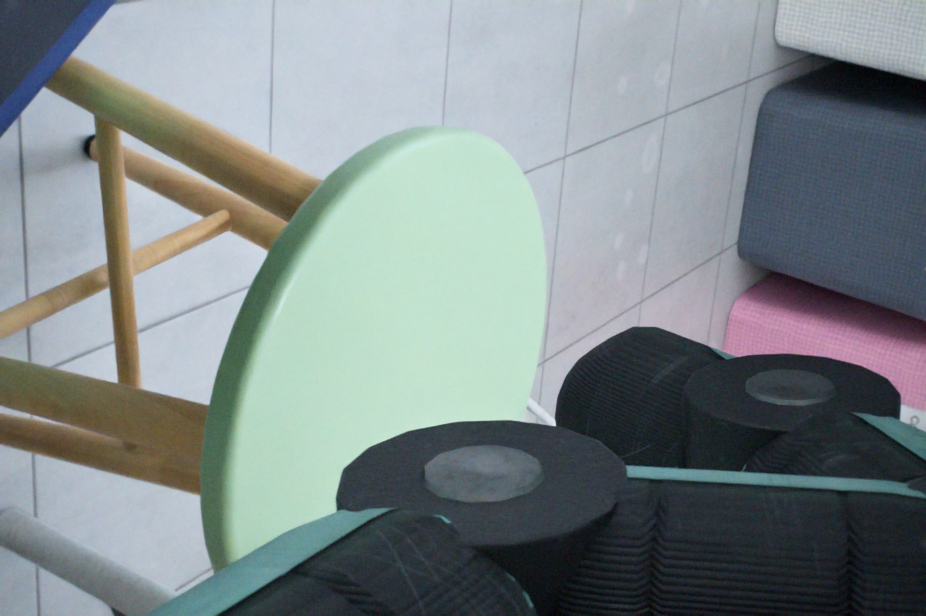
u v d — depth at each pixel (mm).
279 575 99
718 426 161
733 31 2298
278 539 109
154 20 1234
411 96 1589
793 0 2403
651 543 107
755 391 166
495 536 105
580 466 116
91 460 1045
